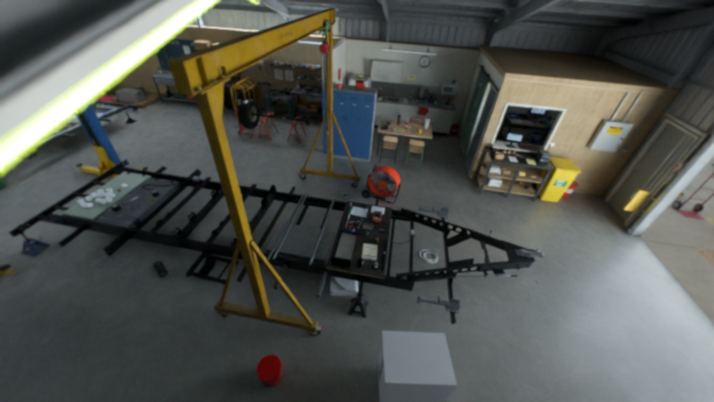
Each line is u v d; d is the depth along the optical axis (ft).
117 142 25.415
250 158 24.270
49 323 12.497
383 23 26.725
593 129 19.451
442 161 25.351
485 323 13.461
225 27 29.404
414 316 13.584
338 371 11.545
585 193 22.373
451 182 22.774
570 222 19.551
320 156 25.066
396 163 24.713
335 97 21.687
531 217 19.786
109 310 13.107
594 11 19.148
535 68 19.796
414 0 20.508
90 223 14.798
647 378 11.823
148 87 34.317
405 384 8.883
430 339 9.934
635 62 20.700
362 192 20.414
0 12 1.518
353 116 22.341
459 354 12.285
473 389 11.244
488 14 22.580
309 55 28.796
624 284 15.603
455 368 11.831
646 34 19.760
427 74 27.876
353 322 13.213
